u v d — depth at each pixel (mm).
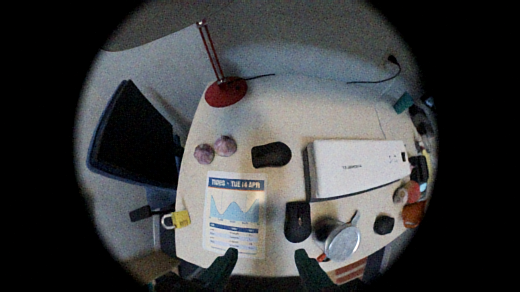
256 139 299
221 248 192
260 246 190
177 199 251
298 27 219
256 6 168
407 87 219
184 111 633
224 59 345
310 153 215
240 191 247
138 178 235
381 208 170
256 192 242
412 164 162
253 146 292
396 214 140
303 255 73
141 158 261
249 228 210
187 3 54
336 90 351
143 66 281
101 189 299
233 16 197
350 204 201
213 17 191
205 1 59
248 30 244
